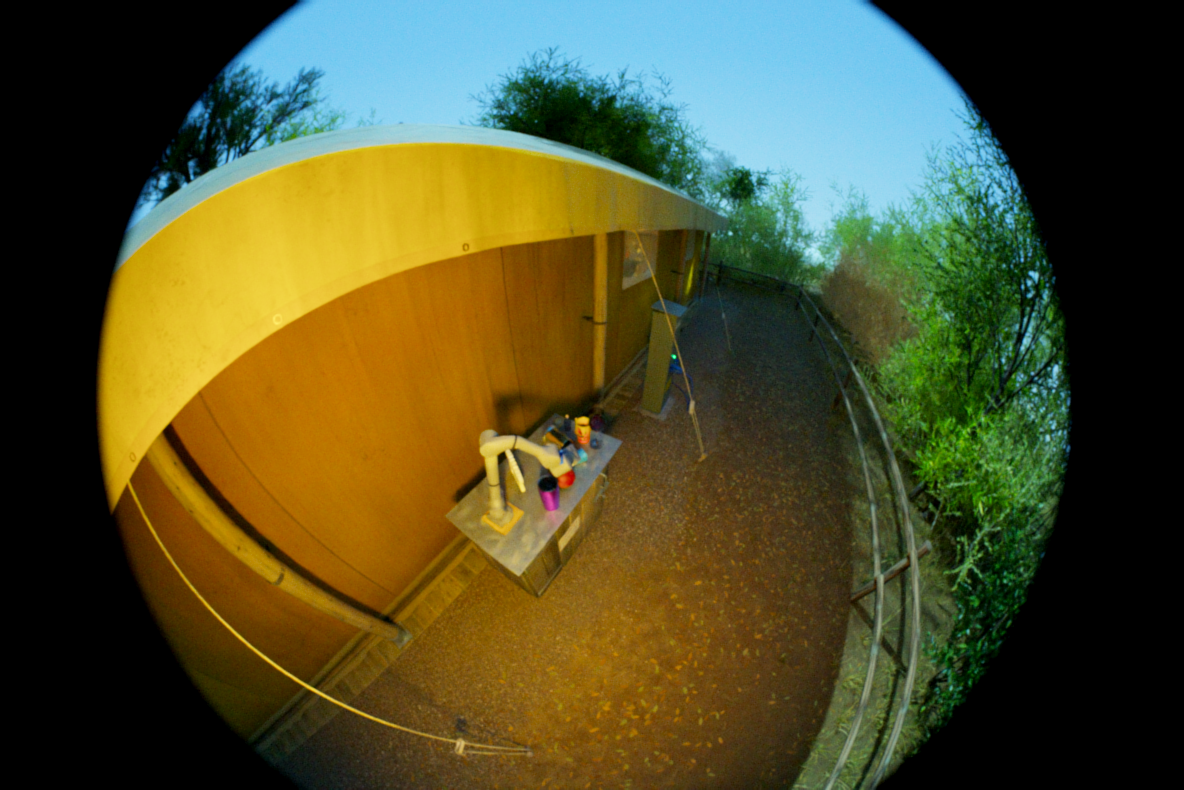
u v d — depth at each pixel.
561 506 1.217
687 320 5.157
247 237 0.175
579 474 1.367
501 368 1.630
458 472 1.565
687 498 2.070
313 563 0.752
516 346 1.684
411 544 1.335
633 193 1.257
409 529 1.306
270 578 0.420
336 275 0.379
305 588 0.568
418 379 1.159
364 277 0.442
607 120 6.059
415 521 1.338
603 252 1.800
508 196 0.661
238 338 0.220
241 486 0.454
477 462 1.693
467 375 1.421
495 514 1.037
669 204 1.741
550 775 0.499
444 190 0.499
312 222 0.283
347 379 0.844
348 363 0.832
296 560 0.667
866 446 2.197
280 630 0.473
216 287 0.149
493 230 0.673
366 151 0.296
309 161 0.208
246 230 0.167
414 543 1.356
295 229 0.257
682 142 7.567
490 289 1.351
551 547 1.272
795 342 4.629
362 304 0.812
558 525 1.138
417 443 1.249
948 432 0.962
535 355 1.879
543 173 0.719
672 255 3.855
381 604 1.146
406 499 1.254
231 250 0.154
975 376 0.938
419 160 0.407
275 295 0.271
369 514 1.051
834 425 2.594
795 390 3.267
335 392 0.808
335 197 0.300
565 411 2.524
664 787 0.382
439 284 1.088
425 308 1.072
